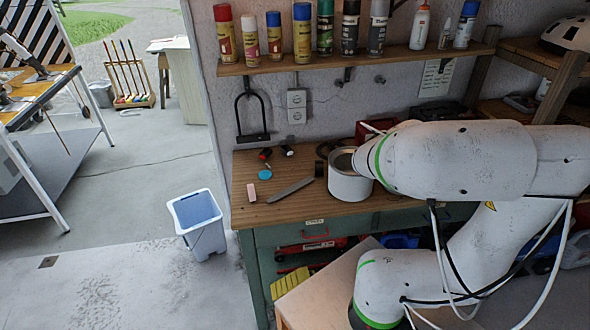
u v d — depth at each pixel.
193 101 3.329
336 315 0.875
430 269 0.705
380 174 0.554
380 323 0.764
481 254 0.602
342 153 1.236
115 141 3.239
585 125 1.321
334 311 0.884
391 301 0.704
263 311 1.505
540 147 0.421
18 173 2.372
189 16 1.156
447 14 1.288
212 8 1.148
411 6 1.249
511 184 0.419
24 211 2.087
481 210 0.574
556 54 1.171
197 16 1.157
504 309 1.674
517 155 0.410
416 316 0.866
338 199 1.197
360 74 1.384
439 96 1.512
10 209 2.108
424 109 1.430
